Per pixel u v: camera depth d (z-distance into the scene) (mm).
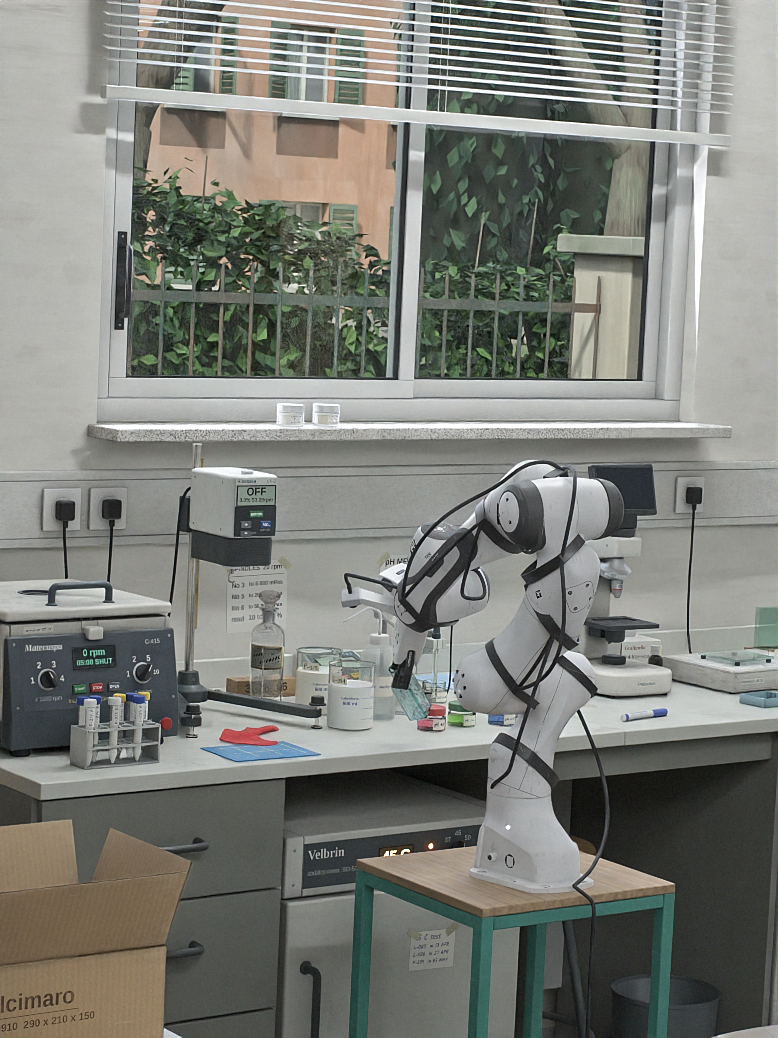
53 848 3283
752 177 6323
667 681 5711
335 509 5681
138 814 4669
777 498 6423
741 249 6328
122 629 4881
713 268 6284
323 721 5239
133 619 4893
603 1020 6067
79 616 4820
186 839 4732
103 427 5313
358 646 5811
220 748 4902
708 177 6243
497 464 5949
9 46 5173
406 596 4685
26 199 5230
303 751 4910
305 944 4930
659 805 5892
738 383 6370
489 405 6002
